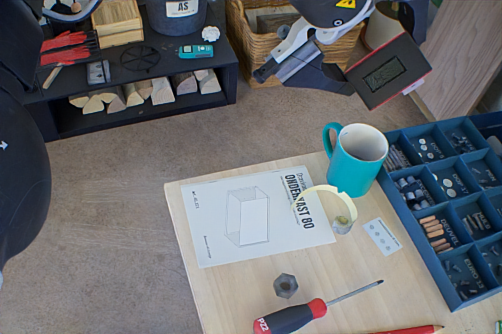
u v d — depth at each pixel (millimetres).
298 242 691
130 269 1536
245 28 1766
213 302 644
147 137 1836
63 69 1721
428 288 653
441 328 616
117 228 1617
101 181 1723
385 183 729
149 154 1790
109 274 1526
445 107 1829
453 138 804
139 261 1551
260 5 2037
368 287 639
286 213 717
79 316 1448
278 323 595
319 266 673
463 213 718
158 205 1667
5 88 265
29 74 295
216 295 649
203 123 1875
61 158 1782
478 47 1569
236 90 1864
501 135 1797
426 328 614
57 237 1597
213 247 686
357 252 685
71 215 1645
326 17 305
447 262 663
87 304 1470
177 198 734
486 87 1594
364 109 1931
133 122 1865
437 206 692
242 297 648
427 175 732
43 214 284
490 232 699
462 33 1630
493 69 1525
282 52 352
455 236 695
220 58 1745
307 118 1896
